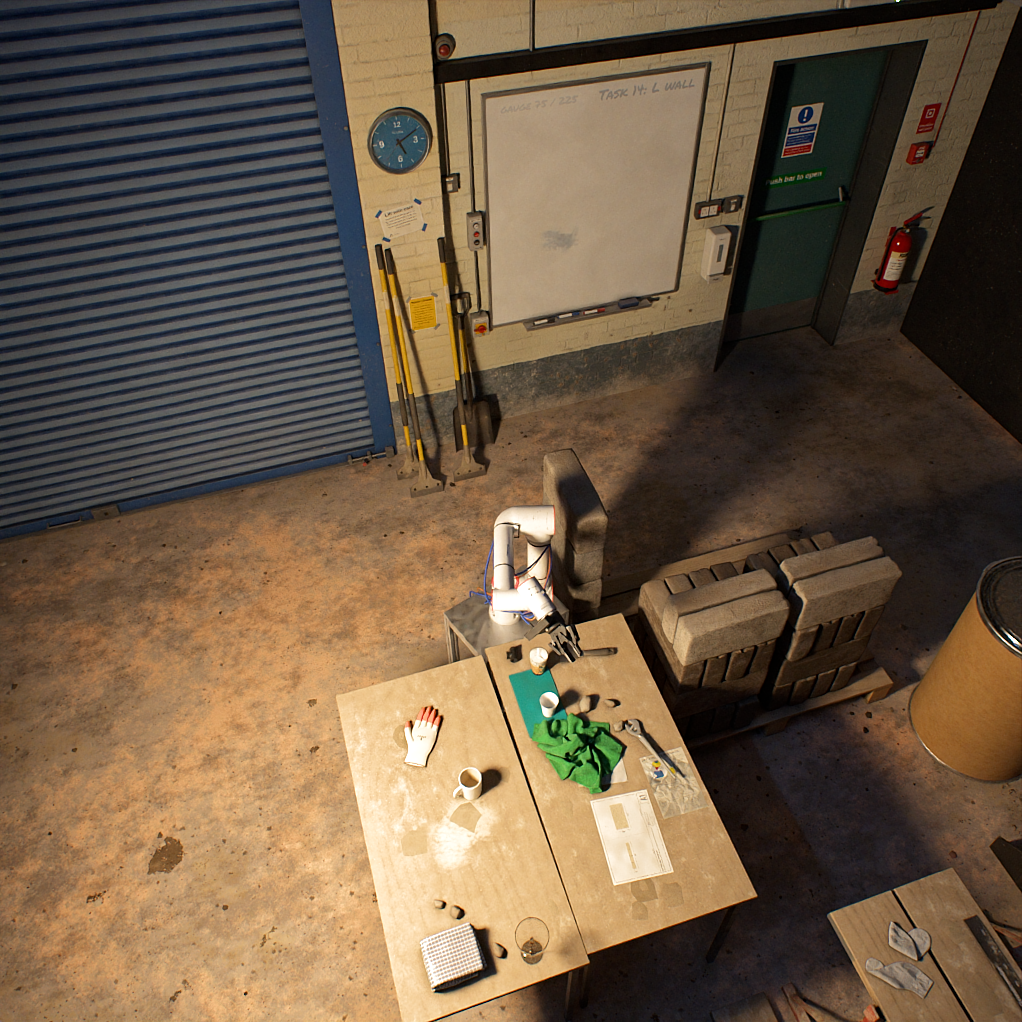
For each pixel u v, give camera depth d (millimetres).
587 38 4131
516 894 2870
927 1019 2530
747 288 5880
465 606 3839
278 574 4783
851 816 3804
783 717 3981
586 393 5737
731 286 5487
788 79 4893
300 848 3735
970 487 5183
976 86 5017
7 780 3966
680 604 3368
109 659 4413
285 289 4452
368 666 4365
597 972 3387
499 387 5466
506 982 2689
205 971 3405
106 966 3422
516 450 5452
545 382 5557
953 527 4964
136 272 4151
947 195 5524
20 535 4980
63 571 4817
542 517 3356
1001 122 5027
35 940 3491
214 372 4659
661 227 4989
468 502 5145
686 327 5609
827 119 5155
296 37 3661
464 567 4802
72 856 3723
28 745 4087
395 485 5251
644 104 4434
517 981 2691
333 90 3831
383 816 3059
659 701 3362
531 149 4411
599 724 3291
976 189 5312
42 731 4136
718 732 3932
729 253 5299
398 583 4730
